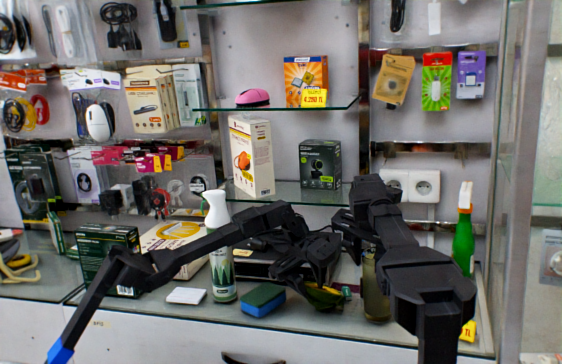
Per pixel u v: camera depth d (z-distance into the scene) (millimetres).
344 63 1293
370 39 1241
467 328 999
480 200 1300
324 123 1357
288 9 1293
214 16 1356
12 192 1759
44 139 1621
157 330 1178
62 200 1664
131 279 870
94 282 896
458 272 621
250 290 1167
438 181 1274
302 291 1065
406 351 1002
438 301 589
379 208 795
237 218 1005
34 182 1489
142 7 1408
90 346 1258
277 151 1423
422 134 1291
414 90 1264
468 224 1208
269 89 1373
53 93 1583
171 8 1237
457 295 574
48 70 1536
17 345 1338
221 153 1444
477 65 1176
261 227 1004
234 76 1391
